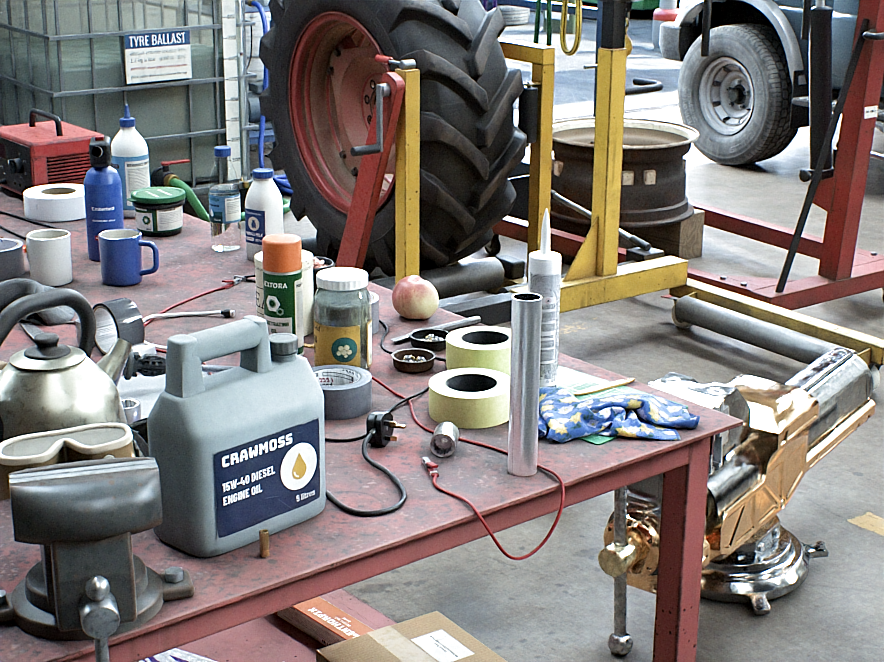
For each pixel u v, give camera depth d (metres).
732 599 3.555
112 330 2.566
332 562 1.822
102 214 3.057
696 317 5.261
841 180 5.428
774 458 3.566
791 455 3.661
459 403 2.224
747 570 3.576
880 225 7.063
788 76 7.952
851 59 5.223
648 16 15.114
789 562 3.627
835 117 5.266
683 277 5.410
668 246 6.455
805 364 5.189
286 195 7.554
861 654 3.348
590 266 5.186
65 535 1.526
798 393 3.634
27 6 6.622
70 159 3.569
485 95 5.242
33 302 1.988
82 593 1.547
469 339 2.503
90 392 2.009
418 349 2.515
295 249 2.475
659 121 6.619
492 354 2.414
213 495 1.804
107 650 1.543
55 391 1.985
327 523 1.925
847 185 5.411
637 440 2.198
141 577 1.699
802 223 5.336
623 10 4.944
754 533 3.566
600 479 2.145
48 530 1.524
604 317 5.679
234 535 1.840
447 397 2.230
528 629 3.442
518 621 3.476
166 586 1.727
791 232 6.204
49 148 3.517
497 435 2.212
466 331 2.506
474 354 2.416
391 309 2.795
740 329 5.104
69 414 1.981
